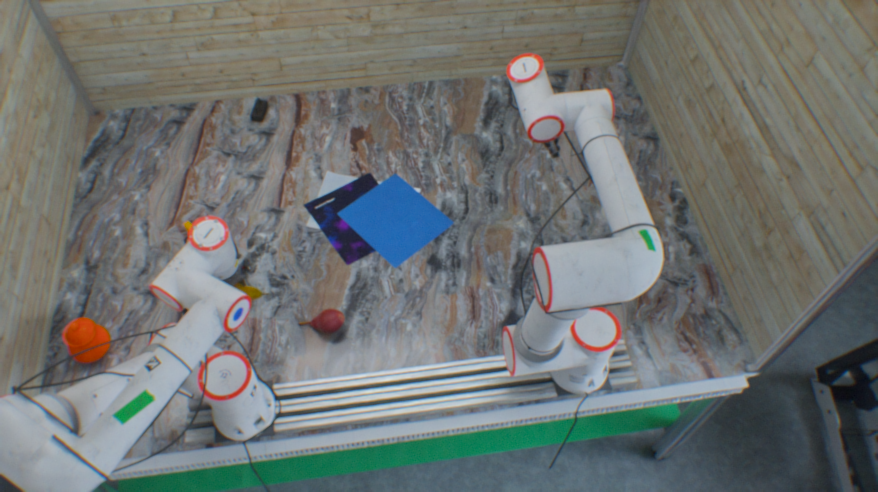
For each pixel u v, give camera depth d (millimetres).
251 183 2126
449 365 1769
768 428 2536
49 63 1999
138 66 2162
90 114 2266
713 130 1921
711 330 1875
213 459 1652
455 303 1906
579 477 2422
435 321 1873
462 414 1727
